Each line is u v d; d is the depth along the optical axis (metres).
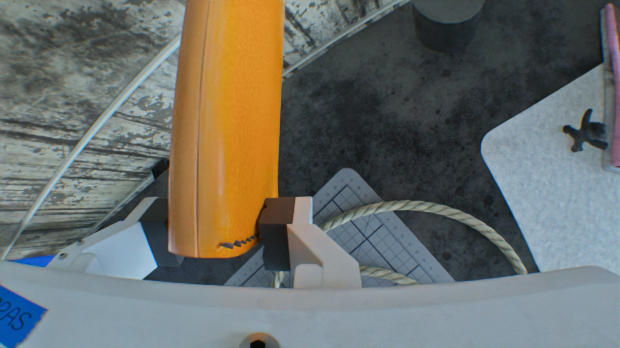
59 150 0.261
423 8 0.217
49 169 0.276
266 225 0.082
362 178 0.286
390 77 0.279
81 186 0.343
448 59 0.260
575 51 0.216
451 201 0.256
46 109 0.207
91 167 0.320
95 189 0.369
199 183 0.063
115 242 0.076
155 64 0.238
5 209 0.283
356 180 0.285
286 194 0.312
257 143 0.081
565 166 0.218
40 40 0.154
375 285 0.275
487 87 0.247
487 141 0.244
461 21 0.206
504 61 0.241
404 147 0.273
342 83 0.296
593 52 0.209
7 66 0.152
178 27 0.215
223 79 0.066
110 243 0.074
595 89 0.208
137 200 0.394
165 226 0.083
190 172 0.063
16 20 0.131
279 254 0.087
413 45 0.272
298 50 0.321
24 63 0.159
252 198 0.079
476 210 0.248
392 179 0.276
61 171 0.292
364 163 0.285
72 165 0.295
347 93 0.294
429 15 0.215
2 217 0.292
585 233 0.209
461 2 0.206
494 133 0.242
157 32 0.208
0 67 0.148
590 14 0.209
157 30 0.207
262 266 0.317
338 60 0.298
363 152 0.286
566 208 0.217
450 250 0.255
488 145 0.244
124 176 0.382
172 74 0.261
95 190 0.371
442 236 0.258
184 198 0.063
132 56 0.216
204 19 0.064
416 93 0.270
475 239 0.247
